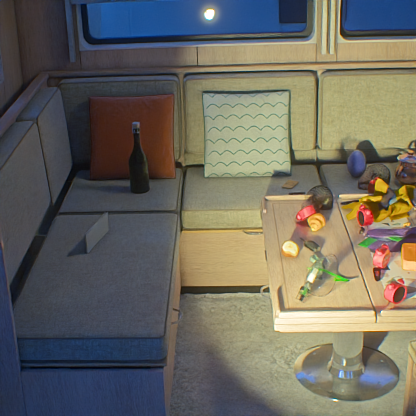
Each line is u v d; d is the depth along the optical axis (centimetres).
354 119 381.6
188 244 352.7
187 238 351.6
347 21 586.6
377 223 303.8
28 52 393.1
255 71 387.1
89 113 383.3
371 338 326.3
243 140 370.3
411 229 292.7
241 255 353.4
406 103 377.1
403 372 303.4
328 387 295.2
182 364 316.0
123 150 374.8
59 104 372.3
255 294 363.0
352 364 298.8
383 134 383.3
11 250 277.2
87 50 391.1
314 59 386.2
